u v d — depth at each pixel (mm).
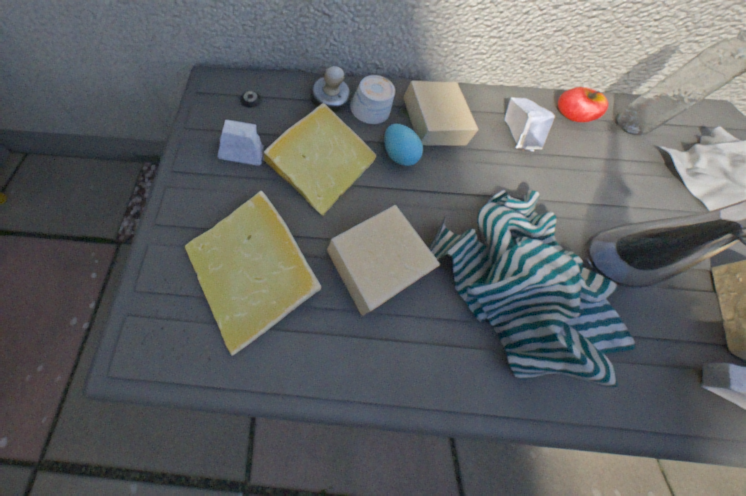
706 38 615
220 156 569
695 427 370
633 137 619
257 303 425
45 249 995
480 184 554
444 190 546
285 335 418
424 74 742
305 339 416
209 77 702
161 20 680
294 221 510
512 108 612
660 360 410
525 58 684
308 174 541
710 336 424
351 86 691
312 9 631
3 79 875
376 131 619
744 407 374
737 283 438
